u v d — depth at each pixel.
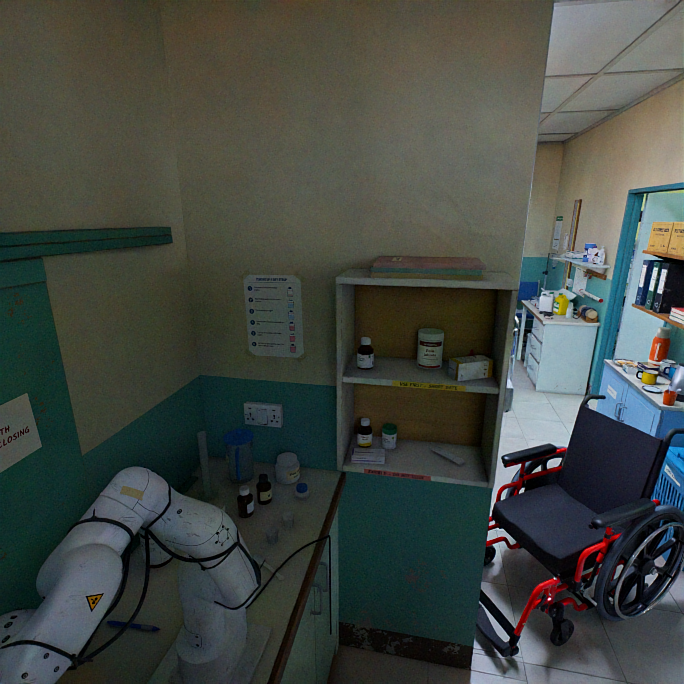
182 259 1.463
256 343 1.533
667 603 2.091
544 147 5.921
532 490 2.226
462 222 1.280
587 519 2.054
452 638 1.751
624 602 2.096
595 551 1.887
